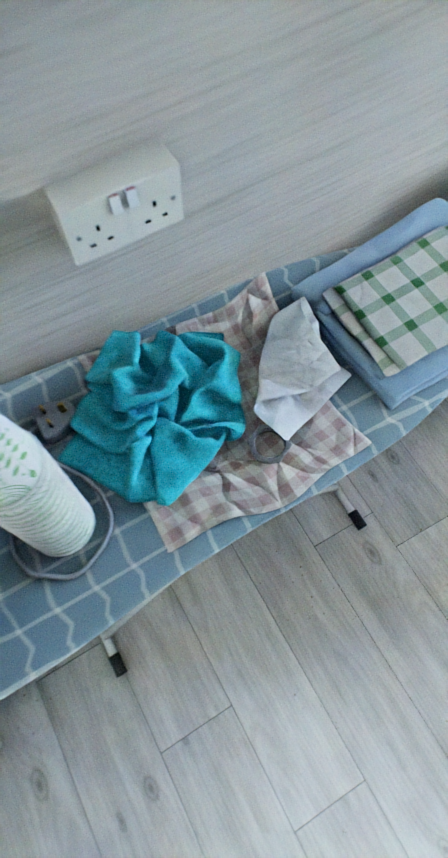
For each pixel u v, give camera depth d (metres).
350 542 1.604
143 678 1.474
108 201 0.653
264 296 0.876
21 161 0.612
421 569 1.581
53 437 0.769
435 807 1.389
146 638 1.508
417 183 1.053
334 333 0.833
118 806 1.380
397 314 0.832
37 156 0.617
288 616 1.531
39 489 0.539
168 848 1.353
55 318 0.839
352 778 1.405
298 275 0.892
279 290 0.882
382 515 1.634
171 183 0.680
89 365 0.829
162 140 0.677
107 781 1.397
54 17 0.522
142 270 0.849
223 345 0.806
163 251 0.838
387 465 1.688
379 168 0.952
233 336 0.851
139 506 0.755
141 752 1.417
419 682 1.480
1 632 0.699
